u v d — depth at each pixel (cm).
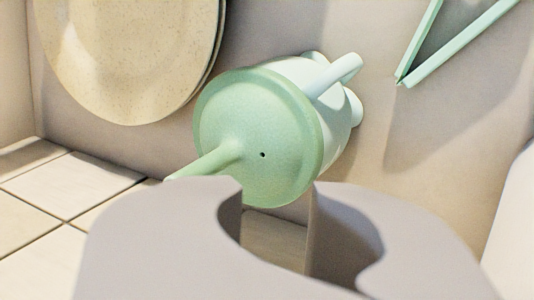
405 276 8.3
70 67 45.0
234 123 29.0
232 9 37.9
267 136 28.5
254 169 29.4
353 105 34.5
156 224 9.7
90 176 46.7
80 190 44.2
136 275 7.9
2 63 49.4
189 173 25.7
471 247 34.5
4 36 48.8
